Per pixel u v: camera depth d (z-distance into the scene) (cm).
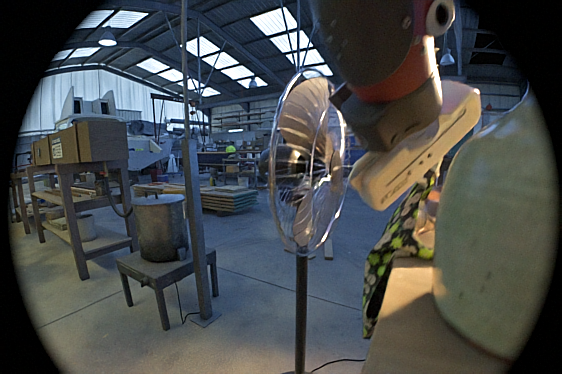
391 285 26.7
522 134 13.2
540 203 11.6
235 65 1195.2
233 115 1688.0
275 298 148.3
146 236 119.8
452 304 18.1
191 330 119.6
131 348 104.5
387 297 24.4
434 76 20.8
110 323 120.3
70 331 109.8
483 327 15.3
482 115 798.9
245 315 132.4
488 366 14.6
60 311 124.5
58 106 1020.4
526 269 12.3
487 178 14.8
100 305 135.1
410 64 18.6
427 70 19.7
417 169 30.9
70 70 1015.6
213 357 102.9
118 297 144.8
